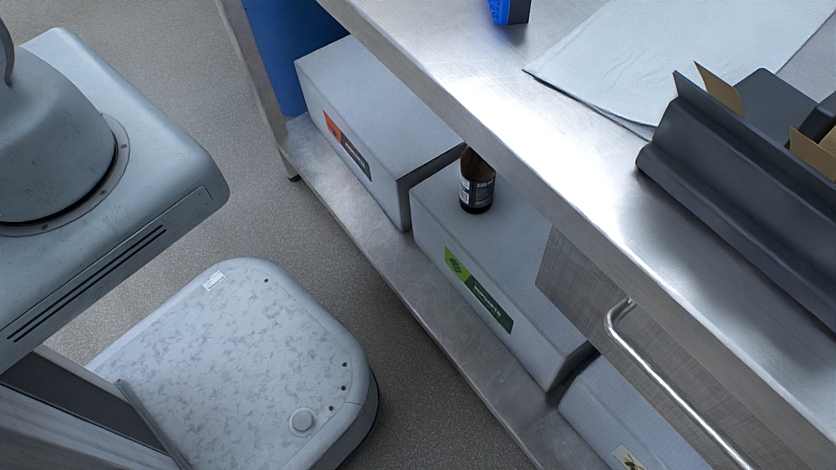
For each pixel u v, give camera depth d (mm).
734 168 316
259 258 1122
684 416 446
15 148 416
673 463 769
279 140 1351
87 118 471
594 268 436
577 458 954
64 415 637
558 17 459
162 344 1016
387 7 473
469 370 1040
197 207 538
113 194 493
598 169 376
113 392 909
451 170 1047
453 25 458
